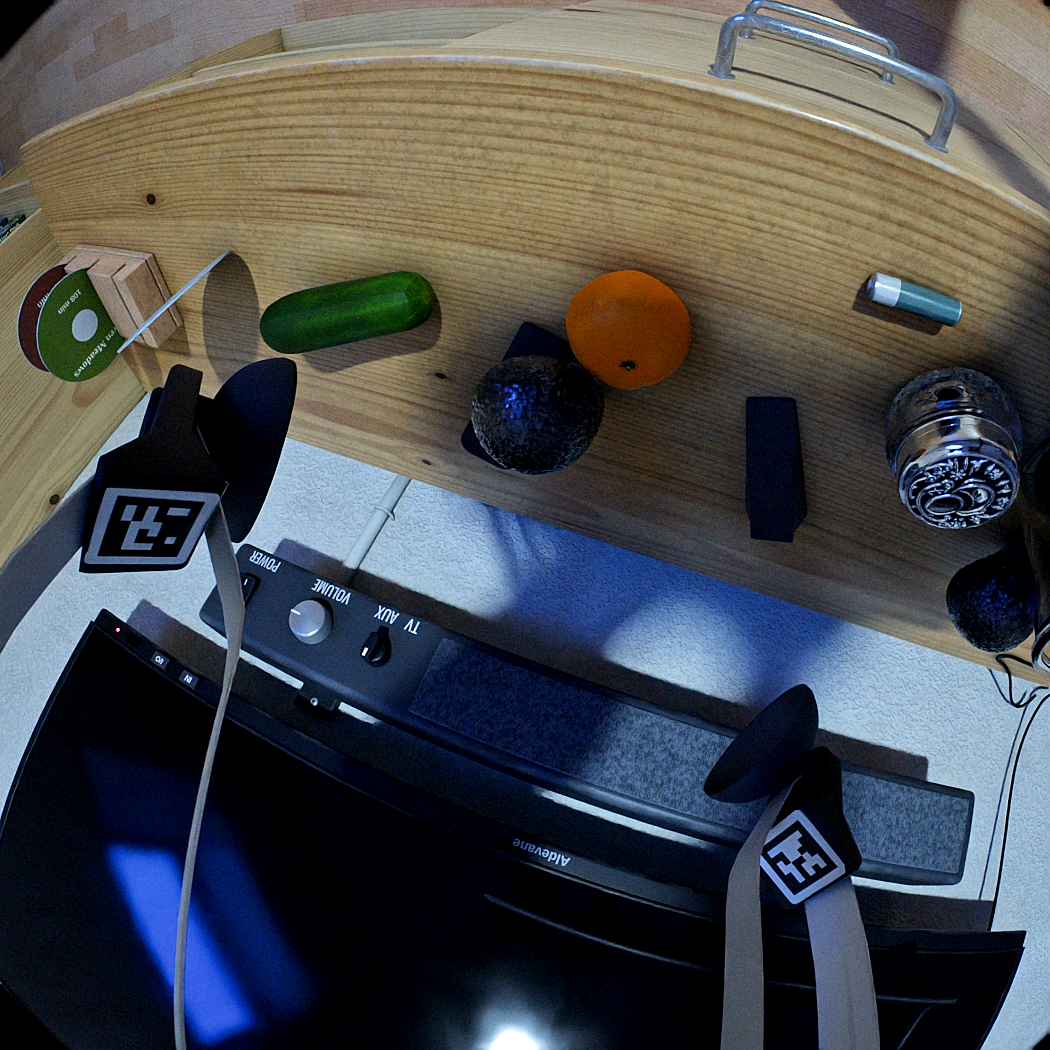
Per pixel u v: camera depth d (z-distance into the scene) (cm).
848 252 22.8
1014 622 28.4
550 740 38.1
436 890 33.9
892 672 50.3
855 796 35.4
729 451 37.4
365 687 40.0
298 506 59.8
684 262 27.1
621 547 53.3
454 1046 27.5
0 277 39.4
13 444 49.4
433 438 49.5
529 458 30.2
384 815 36.6
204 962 28.7
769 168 21.2
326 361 45.5
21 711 43.9
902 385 27.4
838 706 48.6
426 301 32.6
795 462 34.0
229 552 7.4
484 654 41.5
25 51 52.6
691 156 22.1
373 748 46.2
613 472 44.3
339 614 43.1
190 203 34.0
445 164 26.6
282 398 9.2
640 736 38.4
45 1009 18.9
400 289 31.4
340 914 32.4
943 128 20.2
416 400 45.7
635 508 47.2
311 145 27.5
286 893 32.8
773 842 10.4
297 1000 28.3
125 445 6.4
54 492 58.0
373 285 32.3
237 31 61.9
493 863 35.1
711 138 21.0
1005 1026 25.6
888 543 38.3
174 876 32.2
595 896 34.0
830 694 49.3
